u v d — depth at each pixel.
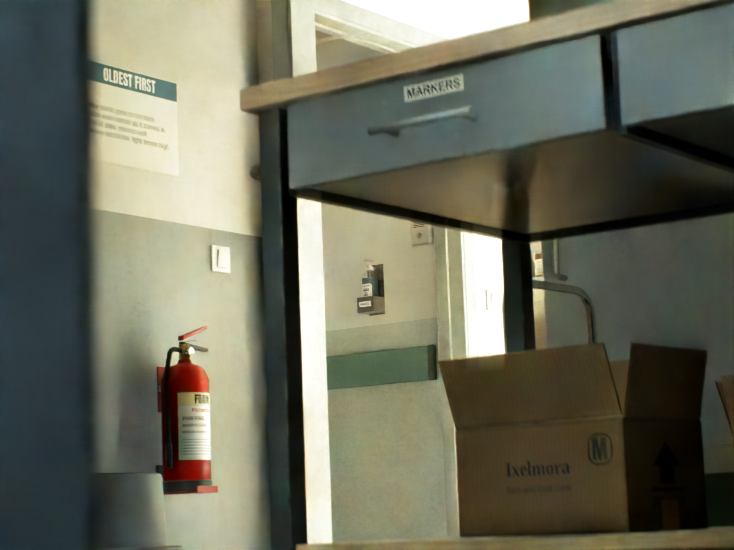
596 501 2.385
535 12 5.004
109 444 4.965
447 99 2.324
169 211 5.290
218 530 5.299
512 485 2.483
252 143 5.655
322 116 2.456
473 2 6.892
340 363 7.038
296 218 2.529
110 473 4.493
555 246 4.825
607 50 2.291
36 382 0.257
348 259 7.092
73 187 0.256
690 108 2.098
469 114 2.251
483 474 2.520
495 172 2.441
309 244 5.587
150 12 5.327
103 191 5.067
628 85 2.154
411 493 6.785
